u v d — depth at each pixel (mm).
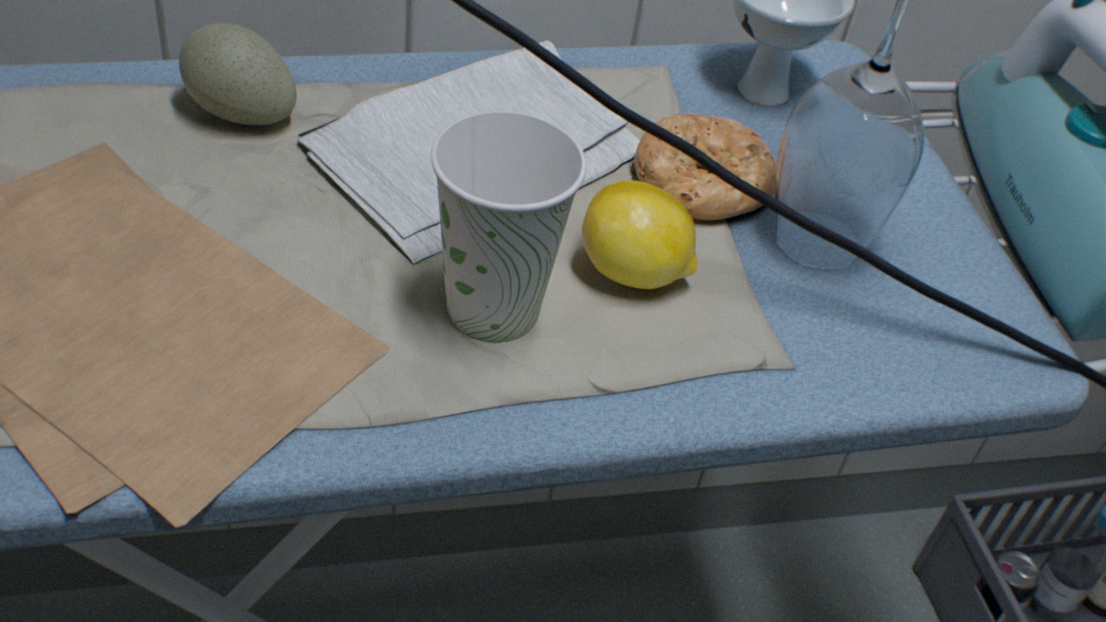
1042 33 811
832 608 1614
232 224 720
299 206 737
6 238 688
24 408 606
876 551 1687
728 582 1625
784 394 673
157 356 638
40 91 787
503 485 629
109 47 984
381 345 662
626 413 651
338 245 717
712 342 693
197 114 788
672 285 723
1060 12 792
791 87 889
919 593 1646
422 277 706
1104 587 1611
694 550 1656
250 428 612
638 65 887
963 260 771
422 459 615
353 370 646
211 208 728
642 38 1072
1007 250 805
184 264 688
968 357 710
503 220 597
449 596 1564
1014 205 805
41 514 571
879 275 752
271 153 770
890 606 1627
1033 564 1556
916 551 1695
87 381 621
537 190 665
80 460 588
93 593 1513
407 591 1563
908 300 739
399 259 714
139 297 667
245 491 592
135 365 632
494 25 632
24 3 944
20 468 585
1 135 753
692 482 1590
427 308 688
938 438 688
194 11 975
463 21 1027
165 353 640
